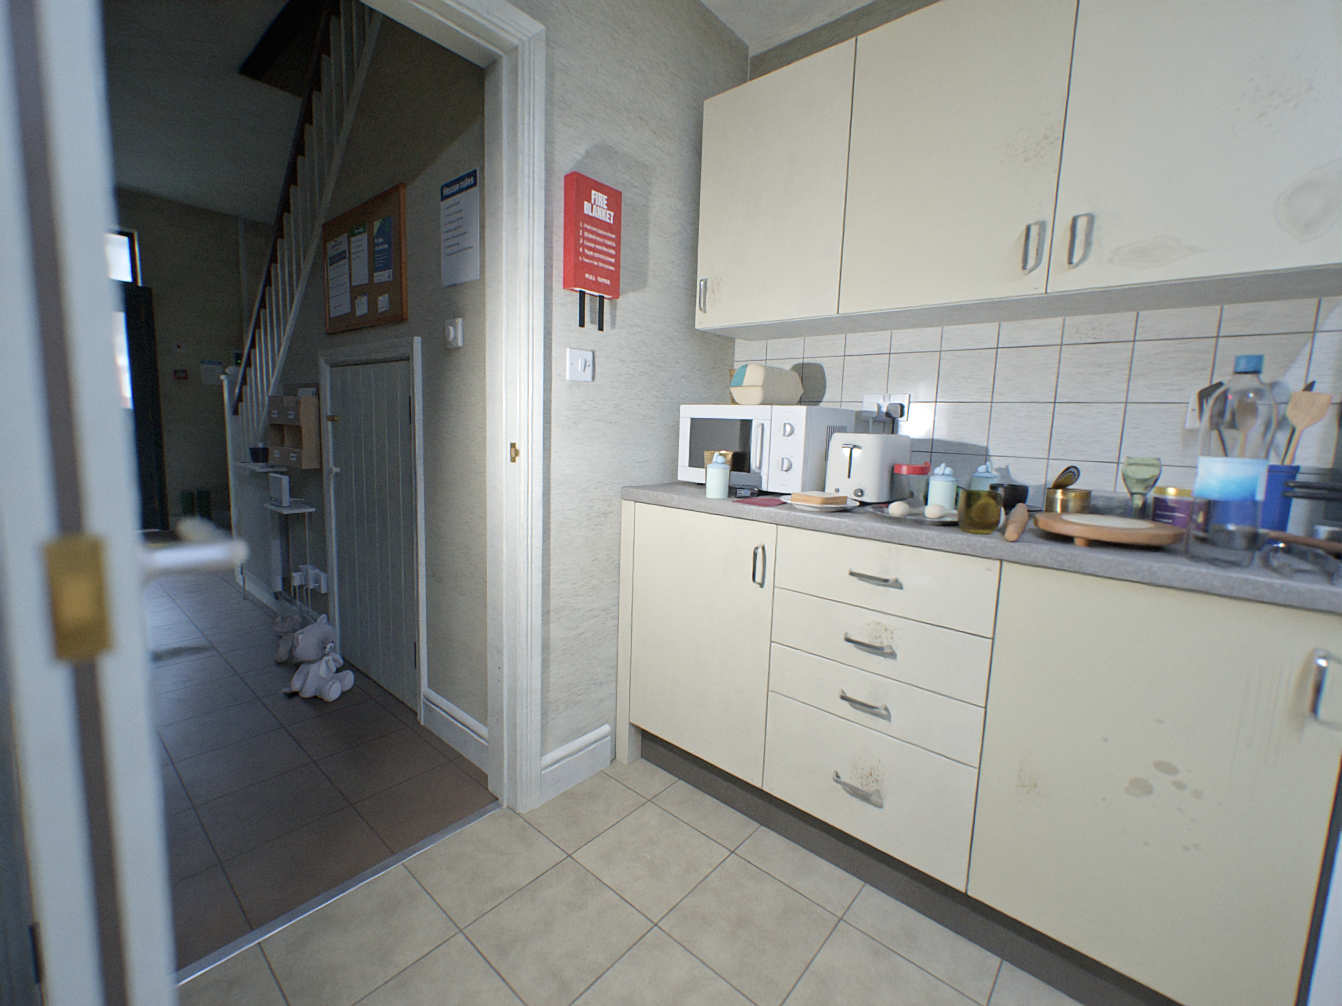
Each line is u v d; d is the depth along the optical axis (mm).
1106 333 1449
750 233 1731
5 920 882
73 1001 287
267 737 1961
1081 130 1198
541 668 1637
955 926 1287
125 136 3781
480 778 1779
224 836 1502
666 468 1954
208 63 2944
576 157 1542
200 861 1417
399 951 1199
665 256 1841
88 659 277
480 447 1728
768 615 1481
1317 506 1236
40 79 247
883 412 1820
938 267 1396
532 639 1584
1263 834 908
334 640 2292
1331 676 848
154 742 1909
